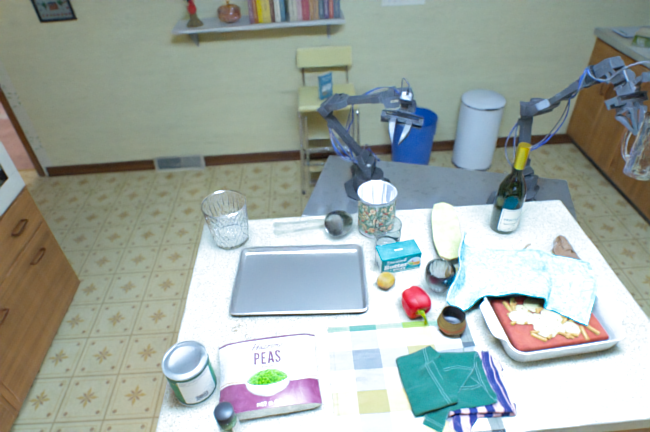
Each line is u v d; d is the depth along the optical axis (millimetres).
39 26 2831
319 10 2663
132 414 1976
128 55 2981
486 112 2989
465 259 1364
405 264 1329
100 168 3522
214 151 3489
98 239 2916
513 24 2970
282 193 3217
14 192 1918
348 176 2030
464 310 1196
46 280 2151
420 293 1181
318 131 3421
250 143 3459
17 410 1891
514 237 1437
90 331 2341
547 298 1142
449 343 1141
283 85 3172
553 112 3408
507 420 981
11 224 1925
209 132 3381
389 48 3039
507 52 3092
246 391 1020
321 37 2970
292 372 1051
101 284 2601
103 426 1937
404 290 1213
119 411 1989
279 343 1120
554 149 3509
